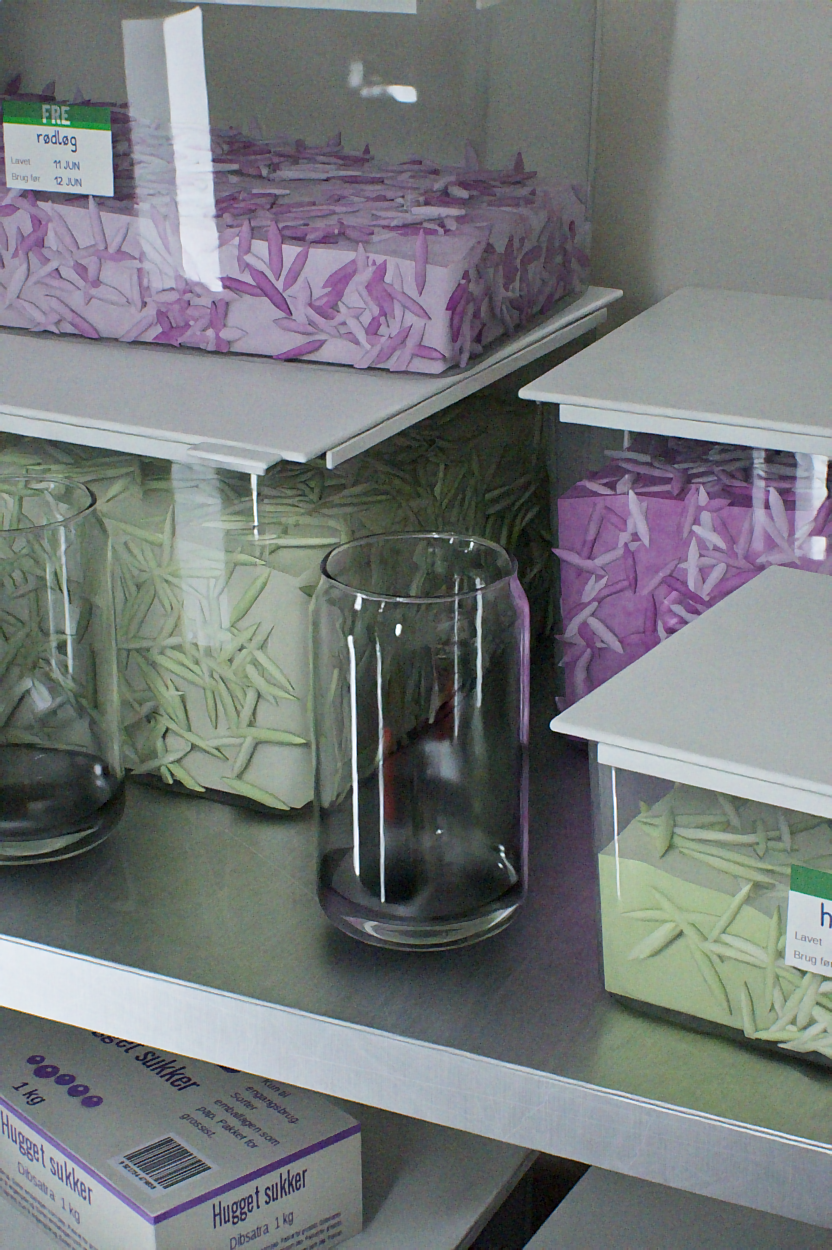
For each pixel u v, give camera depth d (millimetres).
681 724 808
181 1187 1115
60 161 1020
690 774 790
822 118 1144
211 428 941
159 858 956
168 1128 1159
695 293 1124
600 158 1199
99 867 949
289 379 1002
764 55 1146
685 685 838
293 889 931
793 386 986
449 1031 836
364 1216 1197
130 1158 1137
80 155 1016
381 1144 1253
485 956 883
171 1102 1179
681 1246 1172
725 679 842
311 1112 1170
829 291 1169
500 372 1038
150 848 964
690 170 1181
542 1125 819
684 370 1008
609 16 1174
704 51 1159
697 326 1071
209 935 899
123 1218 1117
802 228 1165
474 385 1019
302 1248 1161
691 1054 821
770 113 1154
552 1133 818
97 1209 1135
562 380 997
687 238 1193
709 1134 790
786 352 1032
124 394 984
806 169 1155
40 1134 1162
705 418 955
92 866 950
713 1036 832
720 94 1162
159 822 985
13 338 1064
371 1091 847
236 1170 1127
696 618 895
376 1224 1191
